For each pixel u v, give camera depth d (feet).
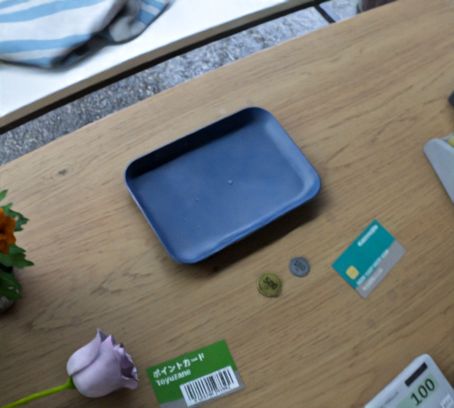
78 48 2.449
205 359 1.728
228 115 2.061
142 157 1.972
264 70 2.242
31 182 1.976
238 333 1.770
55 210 1.932
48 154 2.028
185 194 1.970
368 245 1.917
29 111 2.367
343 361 1.738
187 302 1.809
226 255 1.885
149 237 1.902
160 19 2.560
